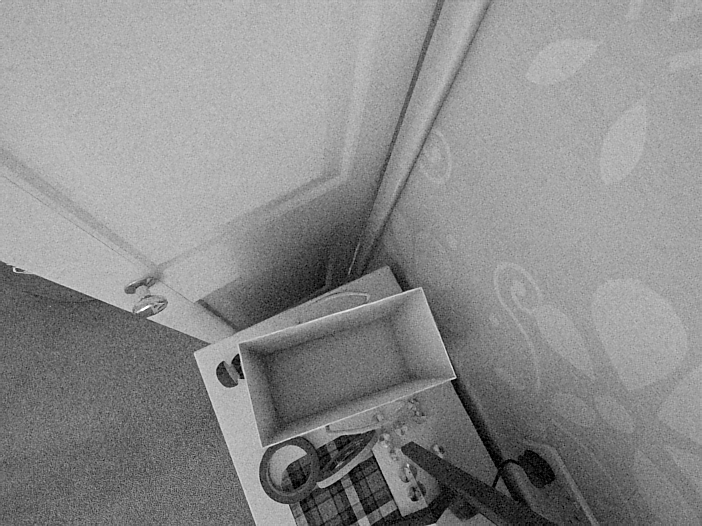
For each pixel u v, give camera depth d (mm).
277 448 665
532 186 374
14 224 329
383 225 794
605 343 369
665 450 354
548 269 401
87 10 226
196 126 353
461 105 424
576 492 518
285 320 753
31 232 348
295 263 897
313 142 488
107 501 1286
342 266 1186
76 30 232
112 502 1287
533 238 403
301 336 629
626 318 335
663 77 236
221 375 658
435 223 593
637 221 290
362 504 664
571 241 357
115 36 247
